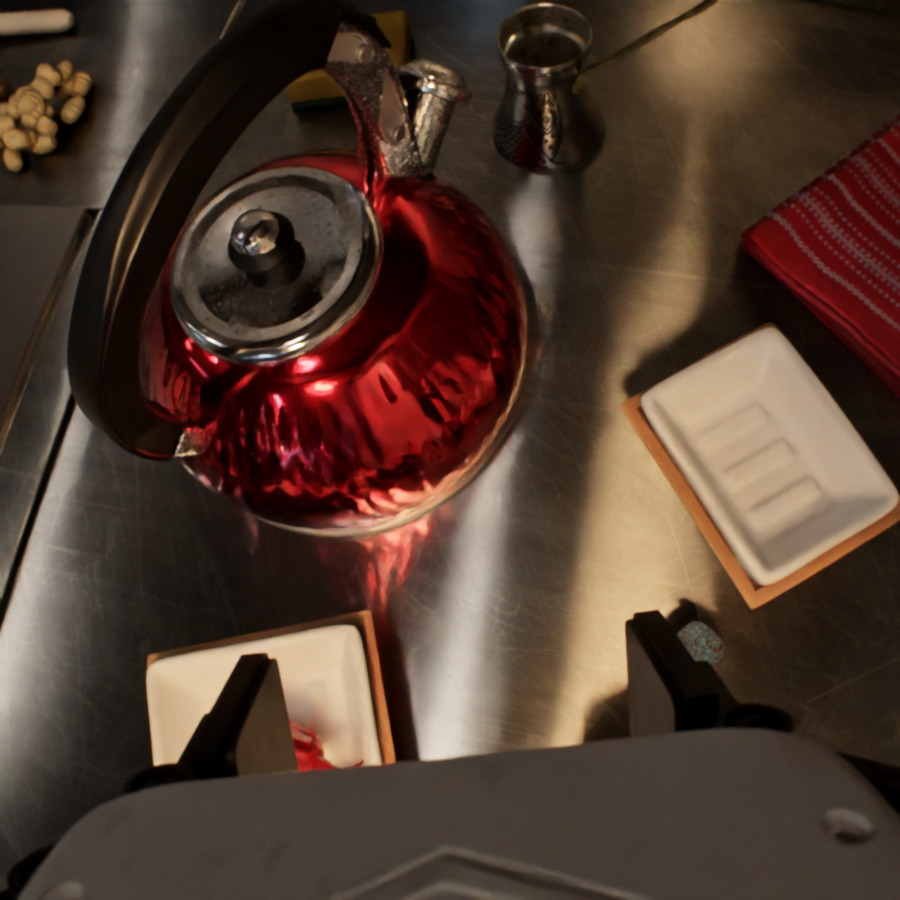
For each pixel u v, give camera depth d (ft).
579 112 1.565
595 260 1.568
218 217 1.208
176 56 1.968
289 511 1.285
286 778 0.304
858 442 1.203
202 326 1.146
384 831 0.263
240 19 1.980
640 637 0.491
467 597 1.379
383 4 1.917
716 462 1.320
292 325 1.121
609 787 0.274
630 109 1.688
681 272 1.532
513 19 1.489
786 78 1.664
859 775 0.269
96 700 1.409
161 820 0.282
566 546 1.384
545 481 1.429
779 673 1.258
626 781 0.276
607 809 0.262
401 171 1.256
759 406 1.334
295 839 0.264
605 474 1.417
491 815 0.266
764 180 1.578
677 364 1.468
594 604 1.343
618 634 1.320
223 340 1.132
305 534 1.461
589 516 1.396
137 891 0.243
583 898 0.220
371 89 1.098
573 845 0.245
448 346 1.197
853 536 1.198
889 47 1.661
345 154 1.288
